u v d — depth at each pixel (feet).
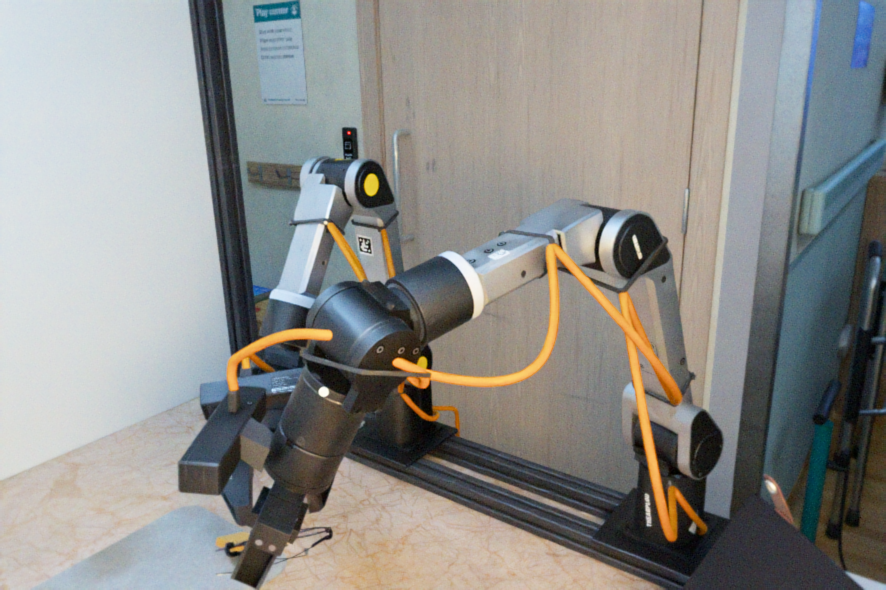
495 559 2.754
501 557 2.765
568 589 2.585
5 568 2.775
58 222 3.415
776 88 4.512
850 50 5.713
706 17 4.624
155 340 3.939
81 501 3.206
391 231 3.063
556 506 3.079
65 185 3.414
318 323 1.672
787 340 5.369
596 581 2.622
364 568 2.723
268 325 2.668
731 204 4.863
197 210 4.026
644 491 2.615
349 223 7.110
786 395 5.757
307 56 6.879
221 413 1.820
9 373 3.342
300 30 6.834
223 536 2.762
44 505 3.183
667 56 4.870
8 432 3.380
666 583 2.562
